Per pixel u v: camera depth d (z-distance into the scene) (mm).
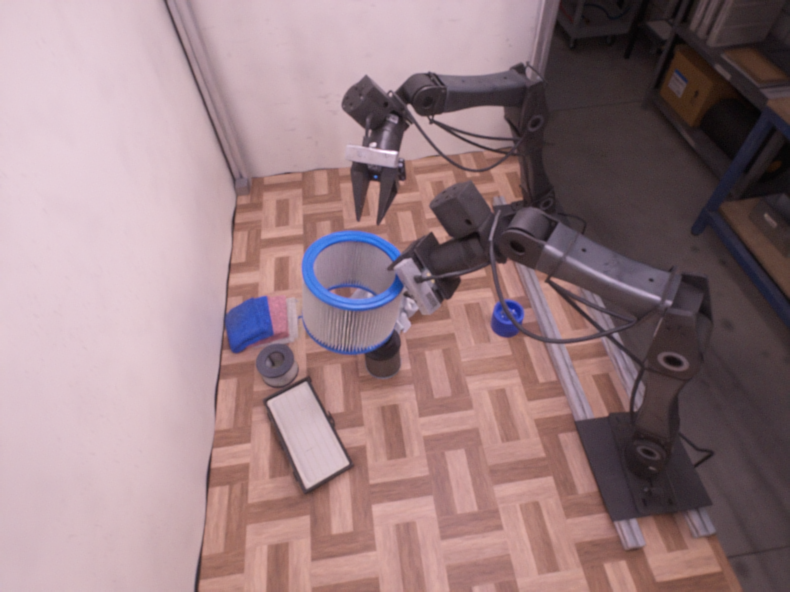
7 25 554
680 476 903
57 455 538
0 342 482
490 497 925
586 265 630
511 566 853
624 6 3785
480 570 851
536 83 912
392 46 1273
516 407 1034
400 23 1228
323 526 902
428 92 859
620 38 3561
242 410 1050
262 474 964
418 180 1501
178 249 970
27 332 523
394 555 869
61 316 580
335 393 1067
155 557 731
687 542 868
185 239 1018
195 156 1157
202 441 959
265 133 1424
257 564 867
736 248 2069
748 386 1848
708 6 2462
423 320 1179
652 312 598
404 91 894
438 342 1140
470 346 1130
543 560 857
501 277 1254
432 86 856
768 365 1900
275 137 1441
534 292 1183
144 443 738
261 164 1498
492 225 712
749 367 1897
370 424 1021
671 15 3272
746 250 2059
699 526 855
